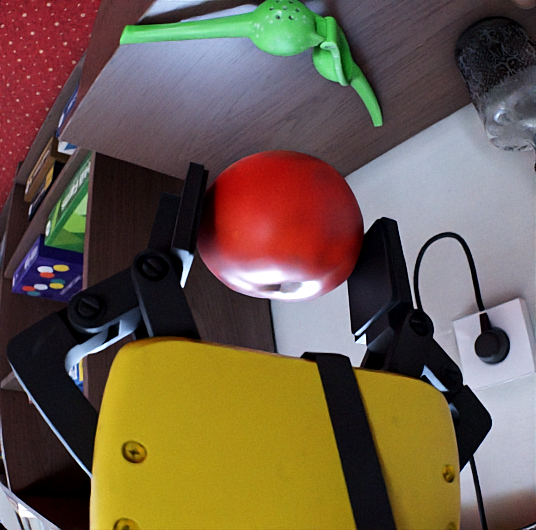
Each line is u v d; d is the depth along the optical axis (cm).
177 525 7.8
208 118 51.9
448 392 14.2
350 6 38.3
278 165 14.8
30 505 75.7
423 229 57.8
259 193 14.4
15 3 74.3
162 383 9.7
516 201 48.3
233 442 9.3
